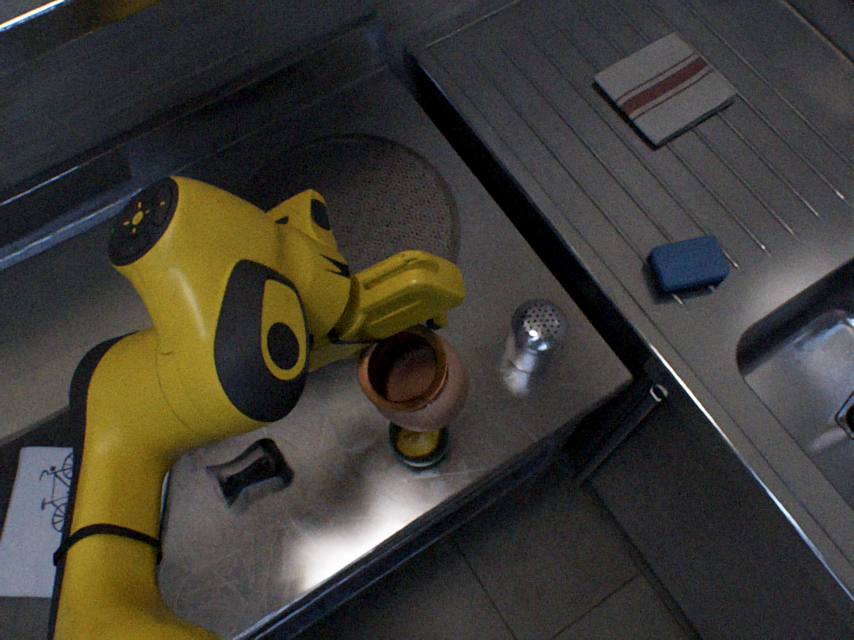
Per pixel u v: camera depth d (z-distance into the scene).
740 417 0.974
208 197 0.505
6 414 0.964
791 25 1.232
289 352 0.505
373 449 0.957
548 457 1.435
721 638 1.425
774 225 1.086
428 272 0.630
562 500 1.800
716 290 1.045
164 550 0.909
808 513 0.920
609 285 1.039
